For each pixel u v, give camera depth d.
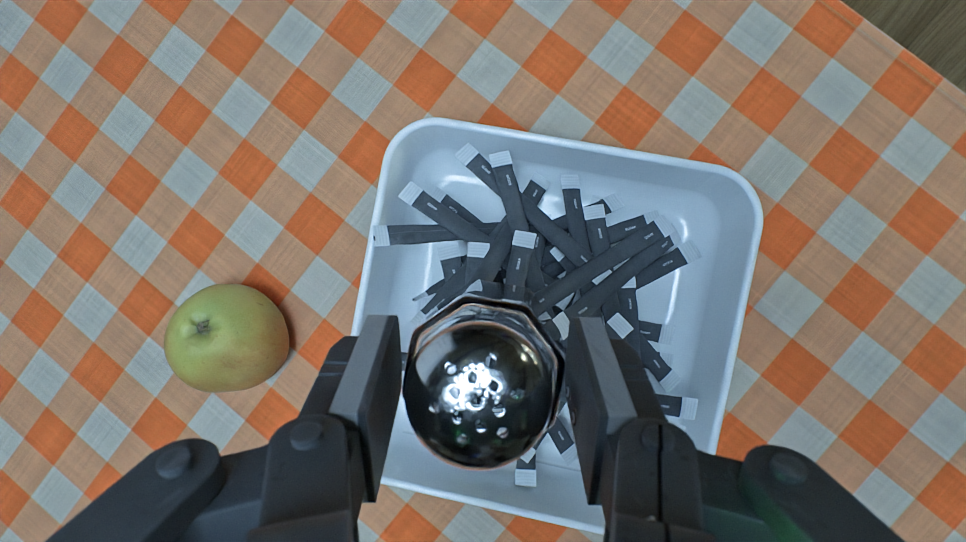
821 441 0.331
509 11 0.346
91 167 0.374
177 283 0.369
